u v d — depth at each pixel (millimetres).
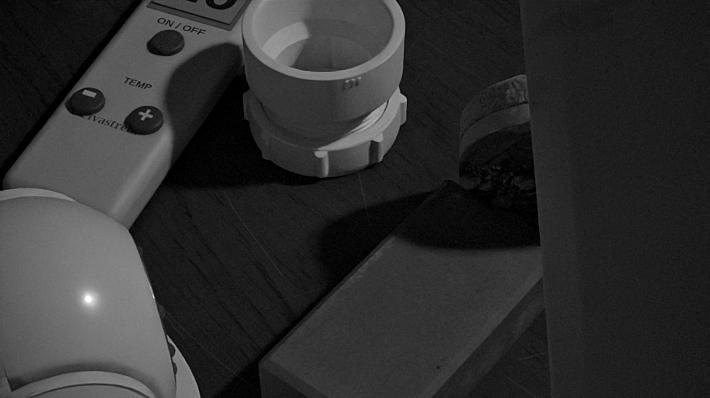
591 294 64
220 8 566
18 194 384
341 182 531
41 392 341
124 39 556
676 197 57
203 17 563
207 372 475
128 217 506
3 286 346
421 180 532
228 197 526
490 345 463
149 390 361
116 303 355
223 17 562
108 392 349
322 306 462
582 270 64
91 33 585
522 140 459
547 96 67
